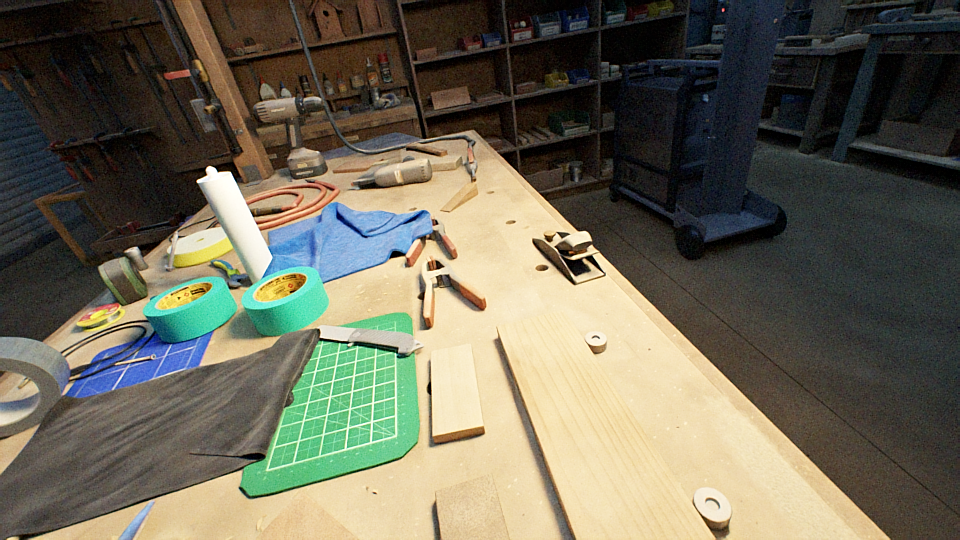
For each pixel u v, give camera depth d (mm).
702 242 1955
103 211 2834
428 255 714
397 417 406
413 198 994
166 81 2530
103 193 2777
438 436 371
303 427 414
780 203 2438
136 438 436
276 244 800
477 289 594
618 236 2401
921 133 2392
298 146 1306
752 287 1804
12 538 352
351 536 304
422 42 2697
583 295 540
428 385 444
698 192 2287
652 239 2308
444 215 865
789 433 1199
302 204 1096
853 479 1065
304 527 316
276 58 2594
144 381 524
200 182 609
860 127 2992
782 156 3079
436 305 575
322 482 360
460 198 900
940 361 1329
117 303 744
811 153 3022
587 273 576
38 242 4054
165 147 2710
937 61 2565
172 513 358
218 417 445
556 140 2772
